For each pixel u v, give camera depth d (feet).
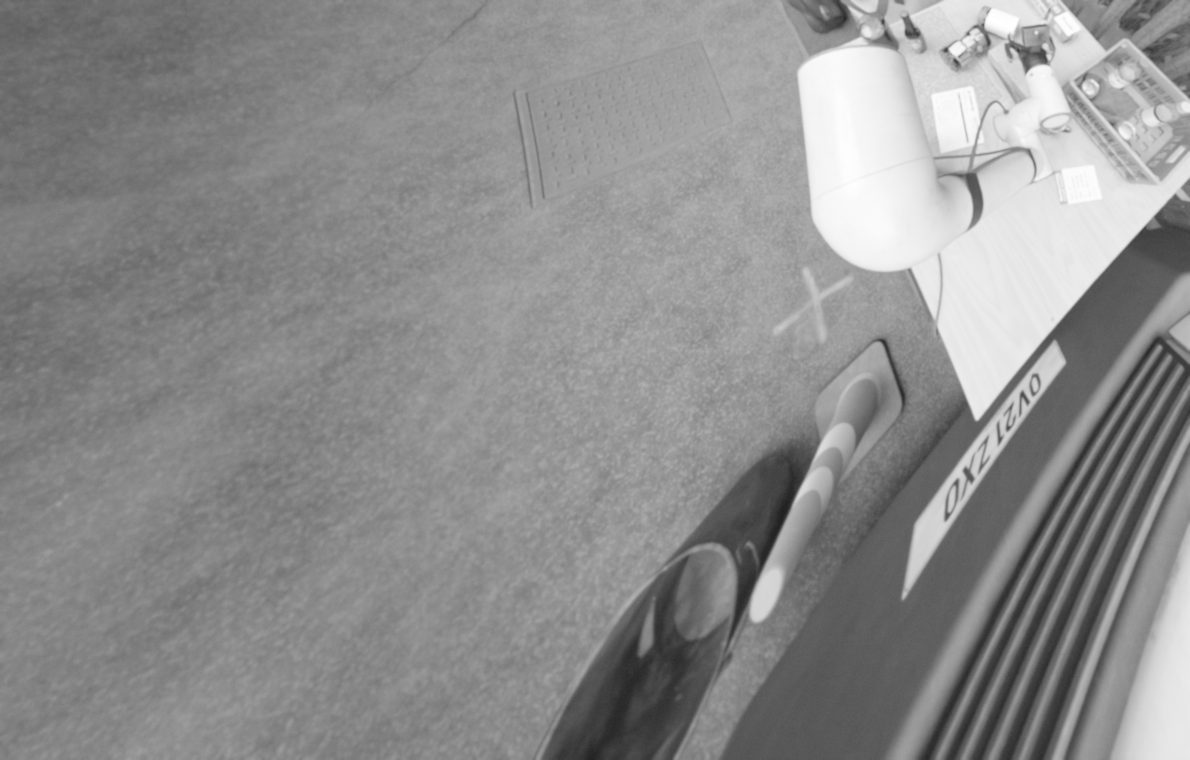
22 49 4.494
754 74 5.193
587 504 3.303
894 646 2.016
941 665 1.811
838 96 0.813
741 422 3.535
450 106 4.538
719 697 3.037
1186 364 2.081
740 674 3.071
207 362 3.588
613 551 3.224
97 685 3.058
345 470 3.358
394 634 3.093
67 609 3.162
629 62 5.024
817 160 0.764
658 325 3.772
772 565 2.346
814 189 0.753
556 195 4.204
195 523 3.276
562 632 3.095
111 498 3.326
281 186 4.104
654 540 3.251
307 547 3.224
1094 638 1.492
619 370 3.618
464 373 3.578
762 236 4.214
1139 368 2.259
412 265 3.880
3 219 3.934
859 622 2.274
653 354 3.678
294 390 3.528
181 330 3.661
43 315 3.690
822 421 3.539
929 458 2.909
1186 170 3.001
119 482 3.353
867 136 0.780
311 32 4.785
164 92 4.410
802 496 2.665
